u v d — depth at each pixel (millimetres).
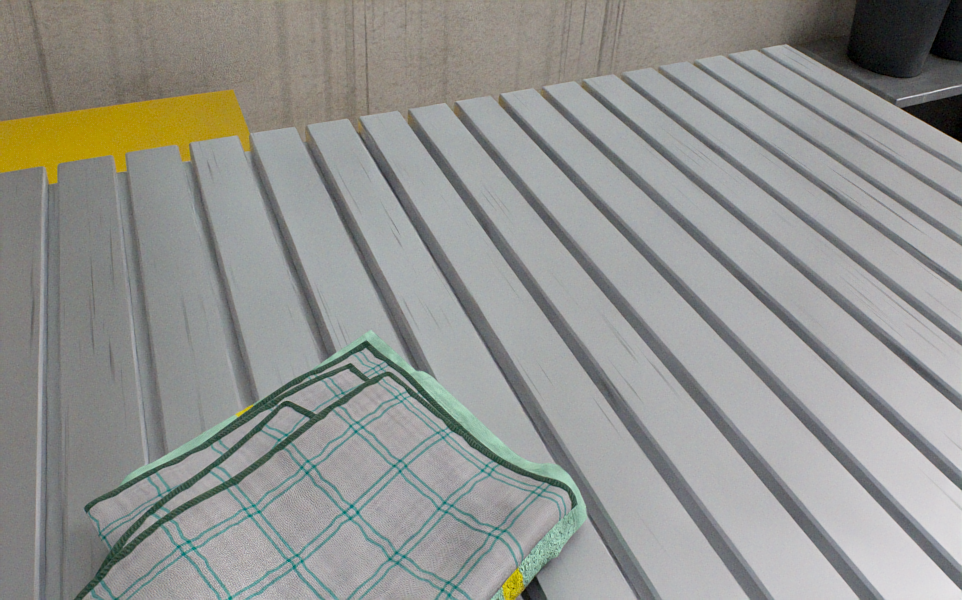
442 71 1517
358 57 1425
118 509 316
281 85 1382
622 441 388
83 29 1203
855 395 425
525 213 546
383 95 1480
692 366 434
